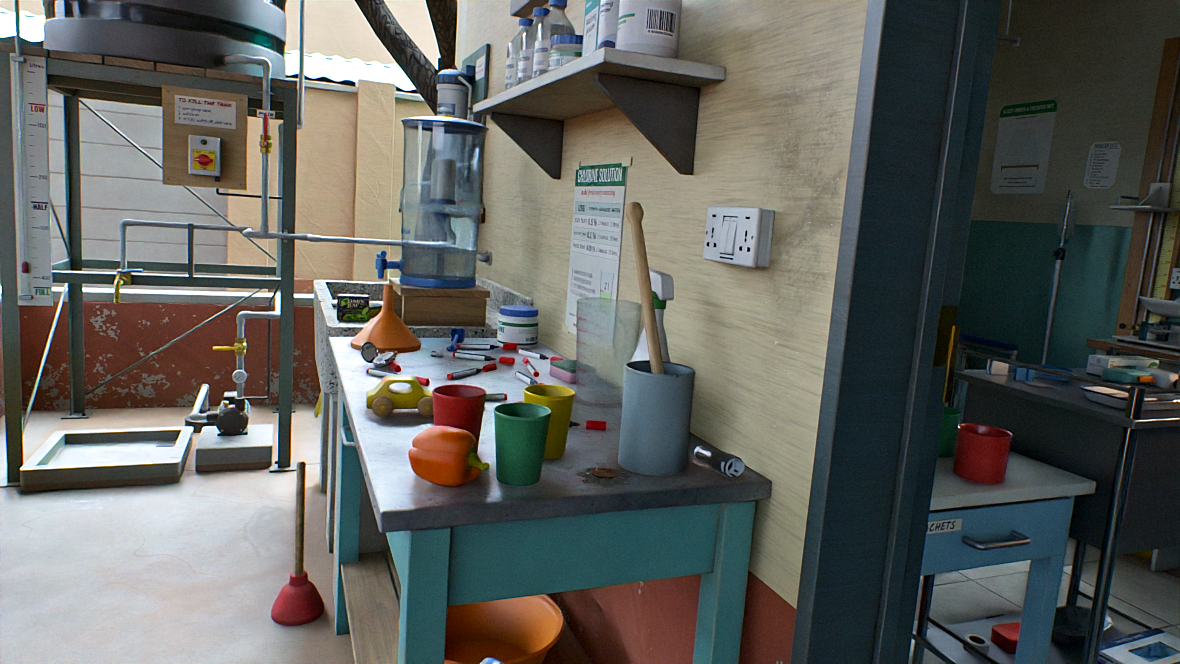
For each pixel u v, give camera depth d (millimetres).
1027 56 3867
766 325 1123
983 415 1613
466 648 1631
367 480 1018
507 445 983
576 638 1815
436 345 1920
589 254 1766
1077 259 3606
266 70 2869
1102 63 3512
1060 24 3706
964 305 4198
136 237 5574
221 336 3933
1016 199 3911
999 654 1683
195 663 1841
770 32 1126
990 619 1836
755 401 1146
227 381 3978
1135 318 3330
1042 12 3795
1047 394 1471
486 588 971
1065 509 1330
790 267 1072
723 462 1089
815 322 1020
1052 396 1455
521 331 1957
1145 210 3220
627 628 1552
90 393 3752
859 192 940
